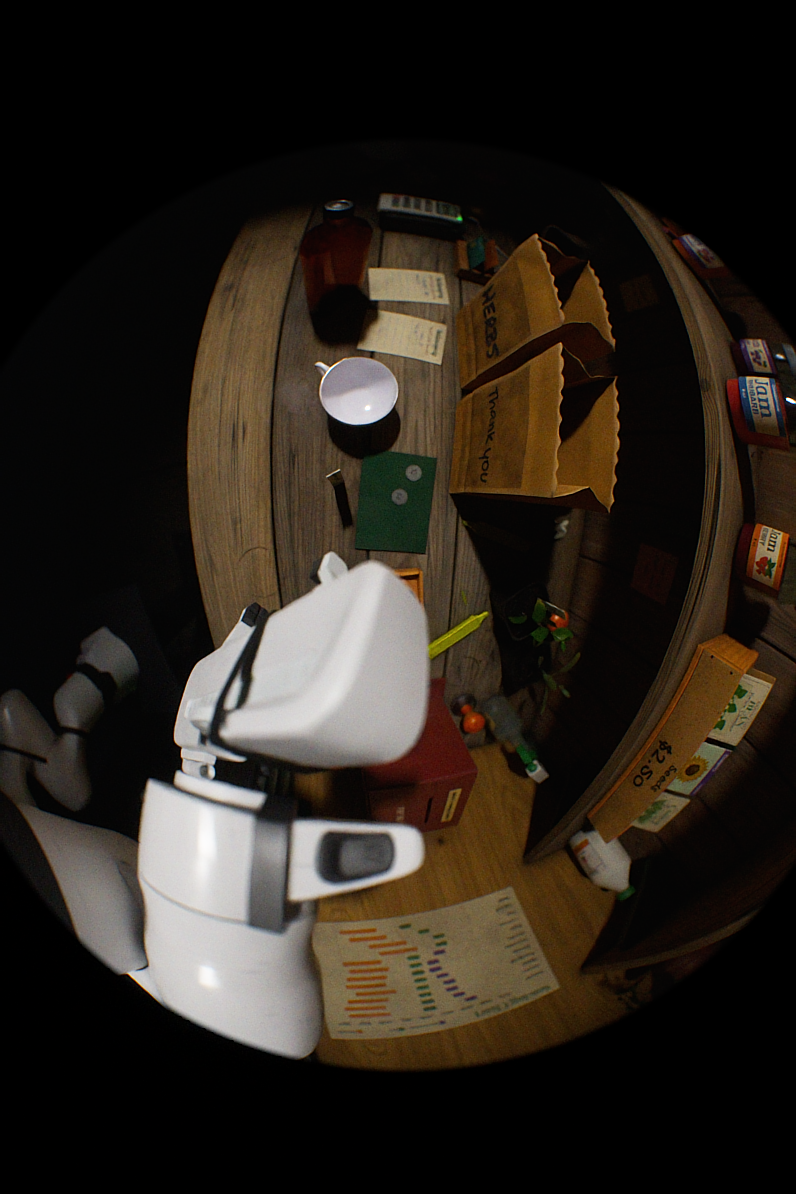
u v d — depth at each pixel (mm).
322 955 180
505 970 145
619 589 411
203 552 361
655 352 197
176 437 857
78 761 201
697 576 148
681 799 177
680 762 162
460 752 385
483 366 274
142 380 656
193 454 302
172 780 994
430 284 254
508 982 119
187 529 1037
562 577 515
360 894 308
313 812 466
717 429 94
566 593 532
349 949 200
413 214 134
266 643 125
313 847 73
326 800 499
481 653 540
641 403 275
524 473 231
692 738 156
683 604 164
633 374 263
